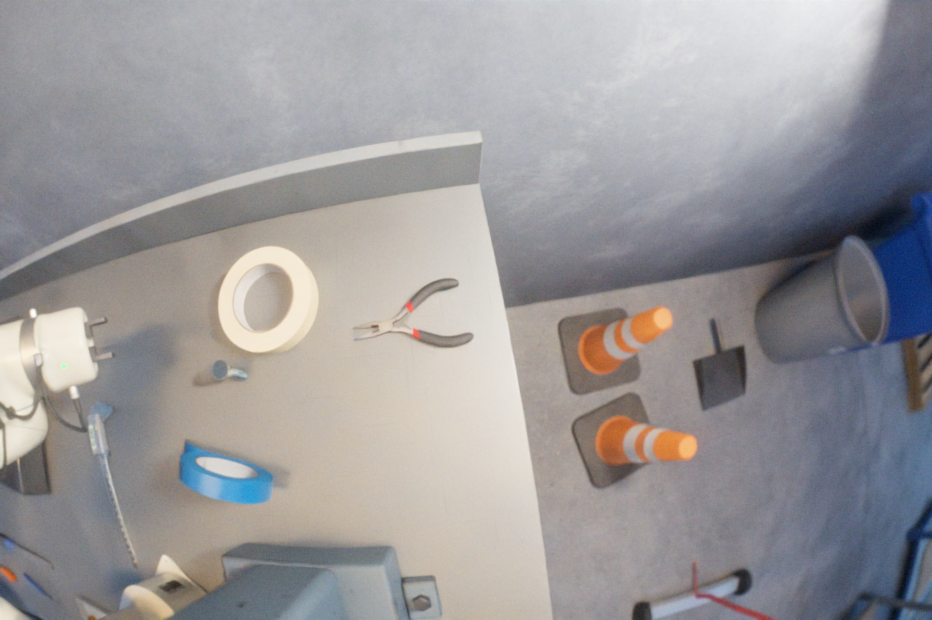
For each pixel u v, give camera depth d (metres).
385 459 0.362
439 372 0.391
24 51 0.128
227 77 0.294
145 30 0.202
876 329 0.780
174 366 0.385
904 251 0.705
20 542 0.239
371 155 0.380
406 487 0.353
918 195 0.594
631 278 1.219
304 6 0.248
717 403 1.203
